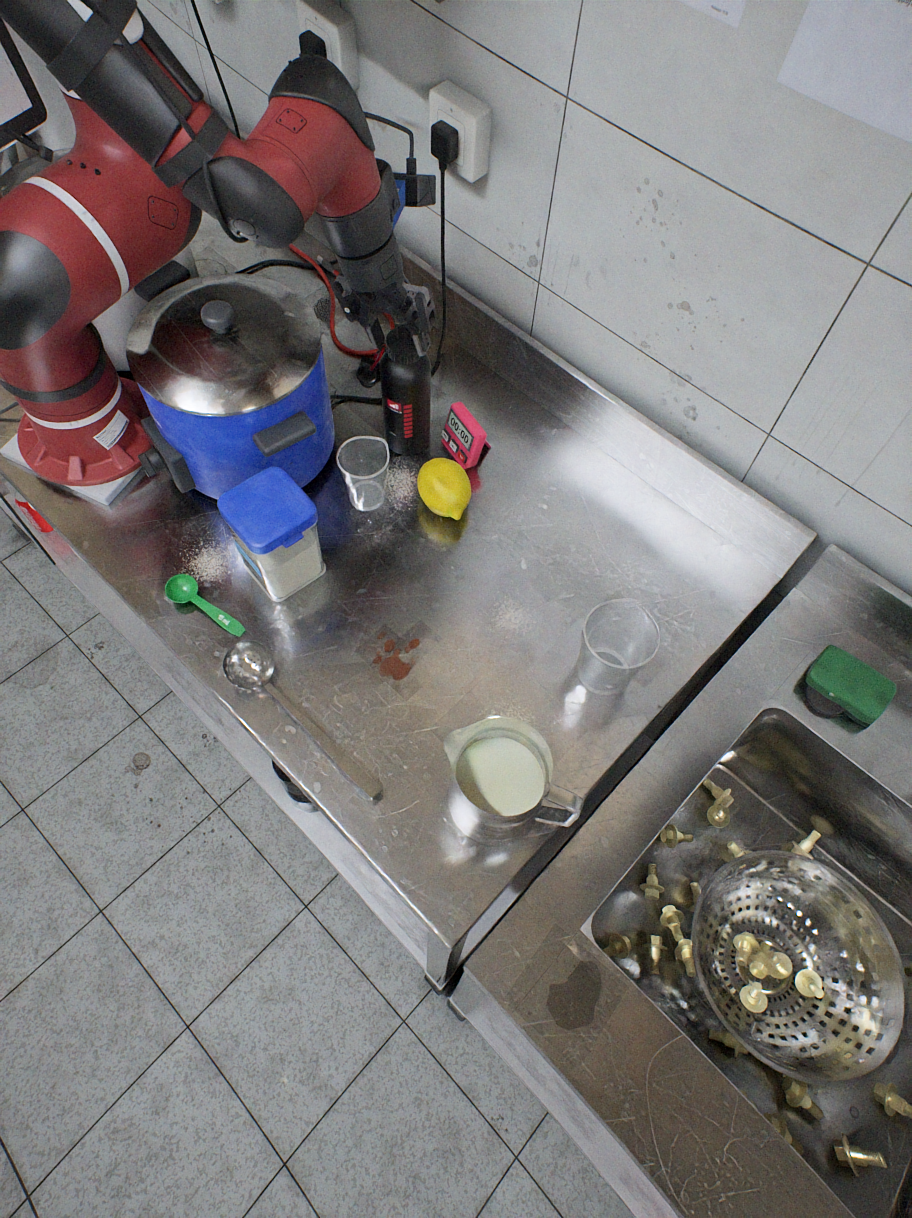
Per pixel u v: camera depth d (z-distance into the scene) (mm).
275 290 1087
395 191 939
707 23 799
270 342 1031
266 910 1688
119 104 701
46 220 878
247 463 1084
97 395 1105
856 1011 1064
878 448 940
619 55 875
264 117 789
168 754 1843
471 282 1277
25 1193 1480
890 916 1164
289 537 998
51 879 1710
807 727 1042
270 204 764
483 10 965
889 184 768
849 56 737
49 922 1670
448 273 1305
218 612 1087
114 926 1668
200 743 1857
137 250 943
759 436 1053
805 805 1165
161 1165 1489
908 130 737
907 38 708
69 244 886
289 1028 1587
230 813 1782
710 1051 1075
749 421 1049
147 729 1871
